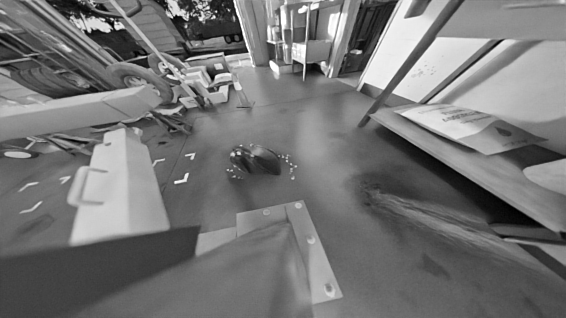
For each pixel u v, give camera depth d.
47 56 2.298
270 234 0.328
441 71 0.923
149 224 0.267
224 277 0.119
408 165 0.839
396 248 0.556
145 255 0.189
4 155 1.250
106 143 0.437
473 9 0.441
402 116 0.936
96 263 0.144
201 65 2.359
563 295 0.429
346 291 0.485
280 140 1.159
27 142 1.672
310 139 1.125
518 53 0.646
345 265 0.535
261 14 2.466
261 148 0.639
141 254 0.185
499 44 0.656
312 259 0.548
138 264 0.178
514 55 0.657
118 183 0.311
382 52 1.265
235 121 1.489
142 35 1.024
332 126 1.225
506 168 0.580
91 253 0.143
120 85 1.722
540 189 0.505
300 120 1.359
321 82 2.102
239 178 0.908
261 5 2.362
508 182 0.536
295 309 0.144
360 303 0.461
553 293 0.433
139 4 0.889
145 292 0.123
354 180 0.804
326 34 1.953
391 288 0.478
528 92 0.654
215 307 0.077
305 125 1.284
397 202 0.687
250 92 2.120
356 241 0.588
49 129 0.470
